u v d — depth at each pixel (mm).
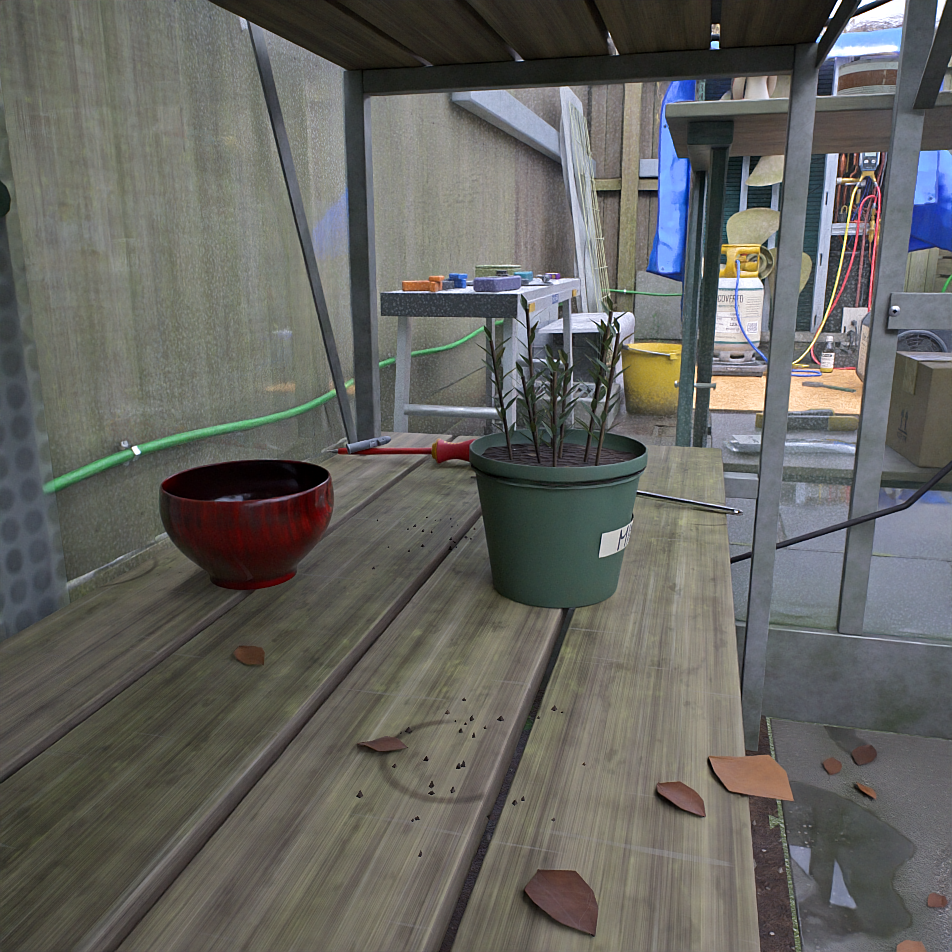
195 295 1408
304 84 1748
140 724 430
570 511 537
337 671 488
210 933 298
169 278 1331
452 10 721
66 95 1107
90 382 1172
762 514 962
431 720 432
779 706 1108
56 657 501
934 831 893
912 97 909
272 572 593
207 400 1460
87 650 509
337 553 670
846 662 1072
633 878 323
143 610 566
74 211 1135
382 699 452
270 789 377
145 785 381
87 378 1167
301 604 574
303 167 1747
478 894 315
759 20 757
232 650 509
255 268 1591
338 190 1926
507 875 325
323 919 304
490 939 295
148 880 324
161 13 1283
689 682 469
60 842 344
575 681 470
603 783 380
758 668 1007
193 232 1391
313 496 581
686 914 305
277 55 1633
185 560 657
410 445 1038
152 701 451
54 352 1112
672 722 429
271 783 382
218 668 487
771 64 851
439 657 499
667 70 875
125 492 1267
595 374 586
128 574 629
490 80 921
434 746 409
